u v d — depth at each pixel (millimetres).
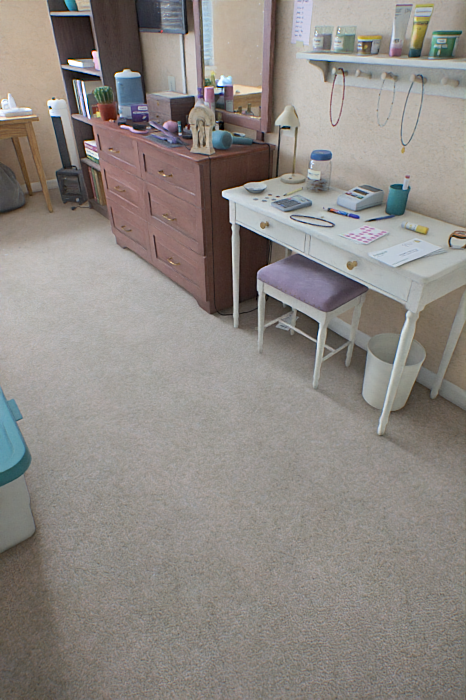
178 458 1737
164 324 2503
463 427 1858
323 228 1657
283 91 2136
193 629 1255
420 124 1663
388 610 1292
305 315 2566
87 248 3345
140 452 1763
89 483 1648
